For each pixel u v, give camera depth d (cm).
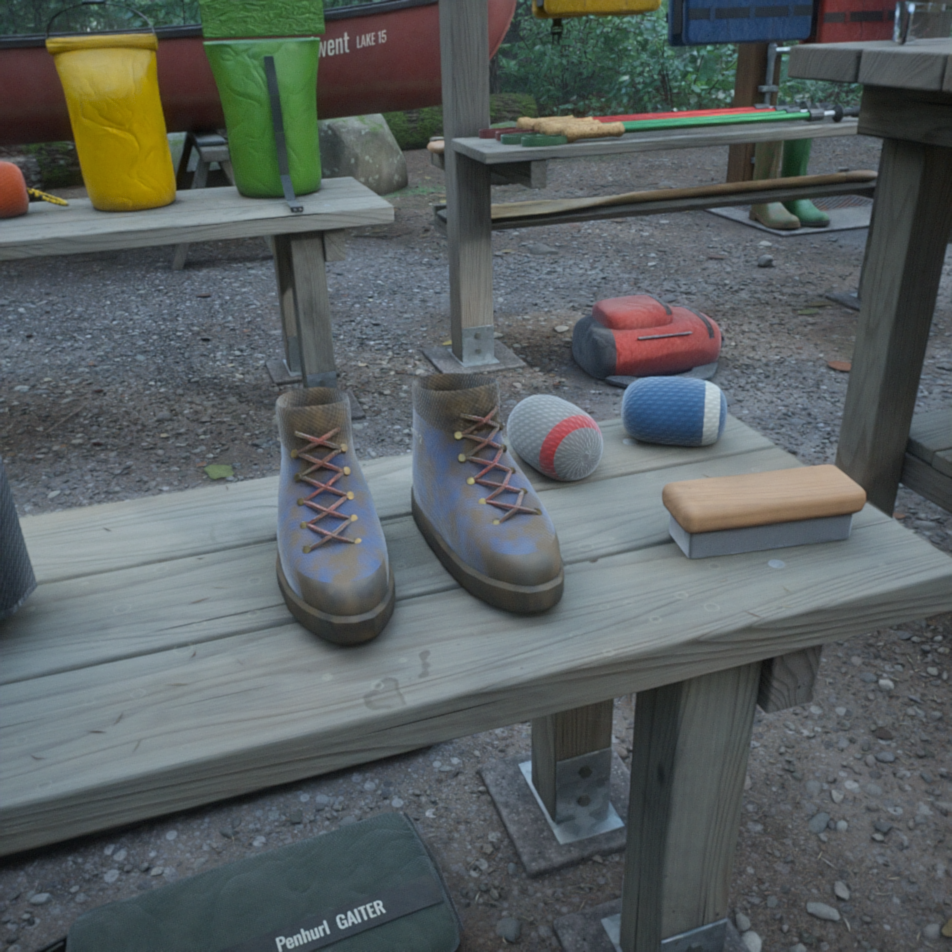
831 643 135.1
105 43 189.7
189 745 55.0
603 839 103.4
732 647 64.7
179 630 65.3
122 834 106.7
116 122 189.7
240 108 199.5
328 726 56.3
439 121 605.8
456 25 206.3
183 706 58.1
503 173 215.4
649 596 67.5
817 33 250.8
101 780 52.7
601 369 227.2
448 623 65.2
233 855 104.0
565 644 62.7
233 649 63.2
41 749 55.0
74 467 194.1
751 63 406.4
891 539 73.6
